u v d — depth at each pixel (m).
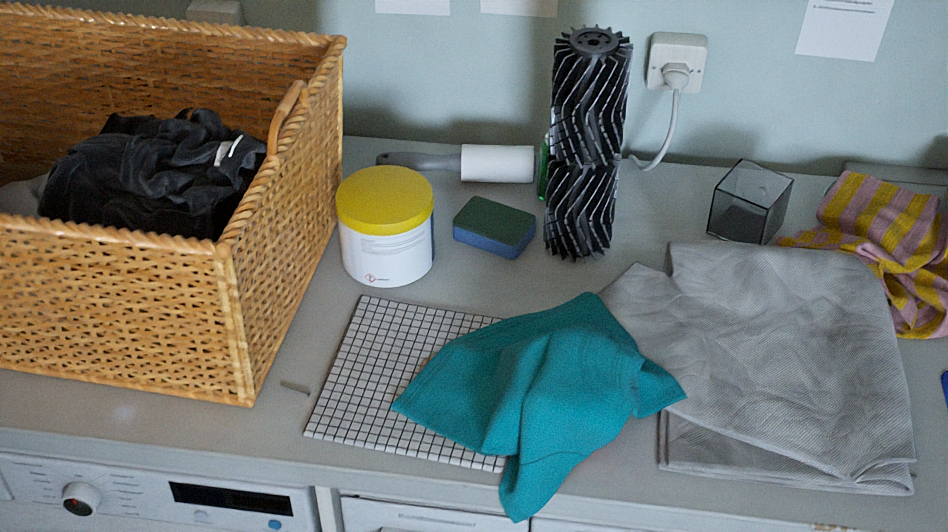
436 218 1.437
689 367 1.213
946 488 1.110
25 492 1.284
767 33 1.416
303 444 1.155
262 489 1.206
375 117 1.603
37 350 1.197
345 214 1.279
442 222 1.431
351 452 1.146
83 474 1.238
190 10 1.484
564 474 1.110
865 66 1.428
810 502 1.098
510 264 1.368
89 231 1.018
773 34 1.416
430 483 1.122
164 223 1.083
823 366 1.210
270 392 1.209
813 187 1.485
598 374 1.088
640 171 1.513
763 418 1.157
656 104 1.515
